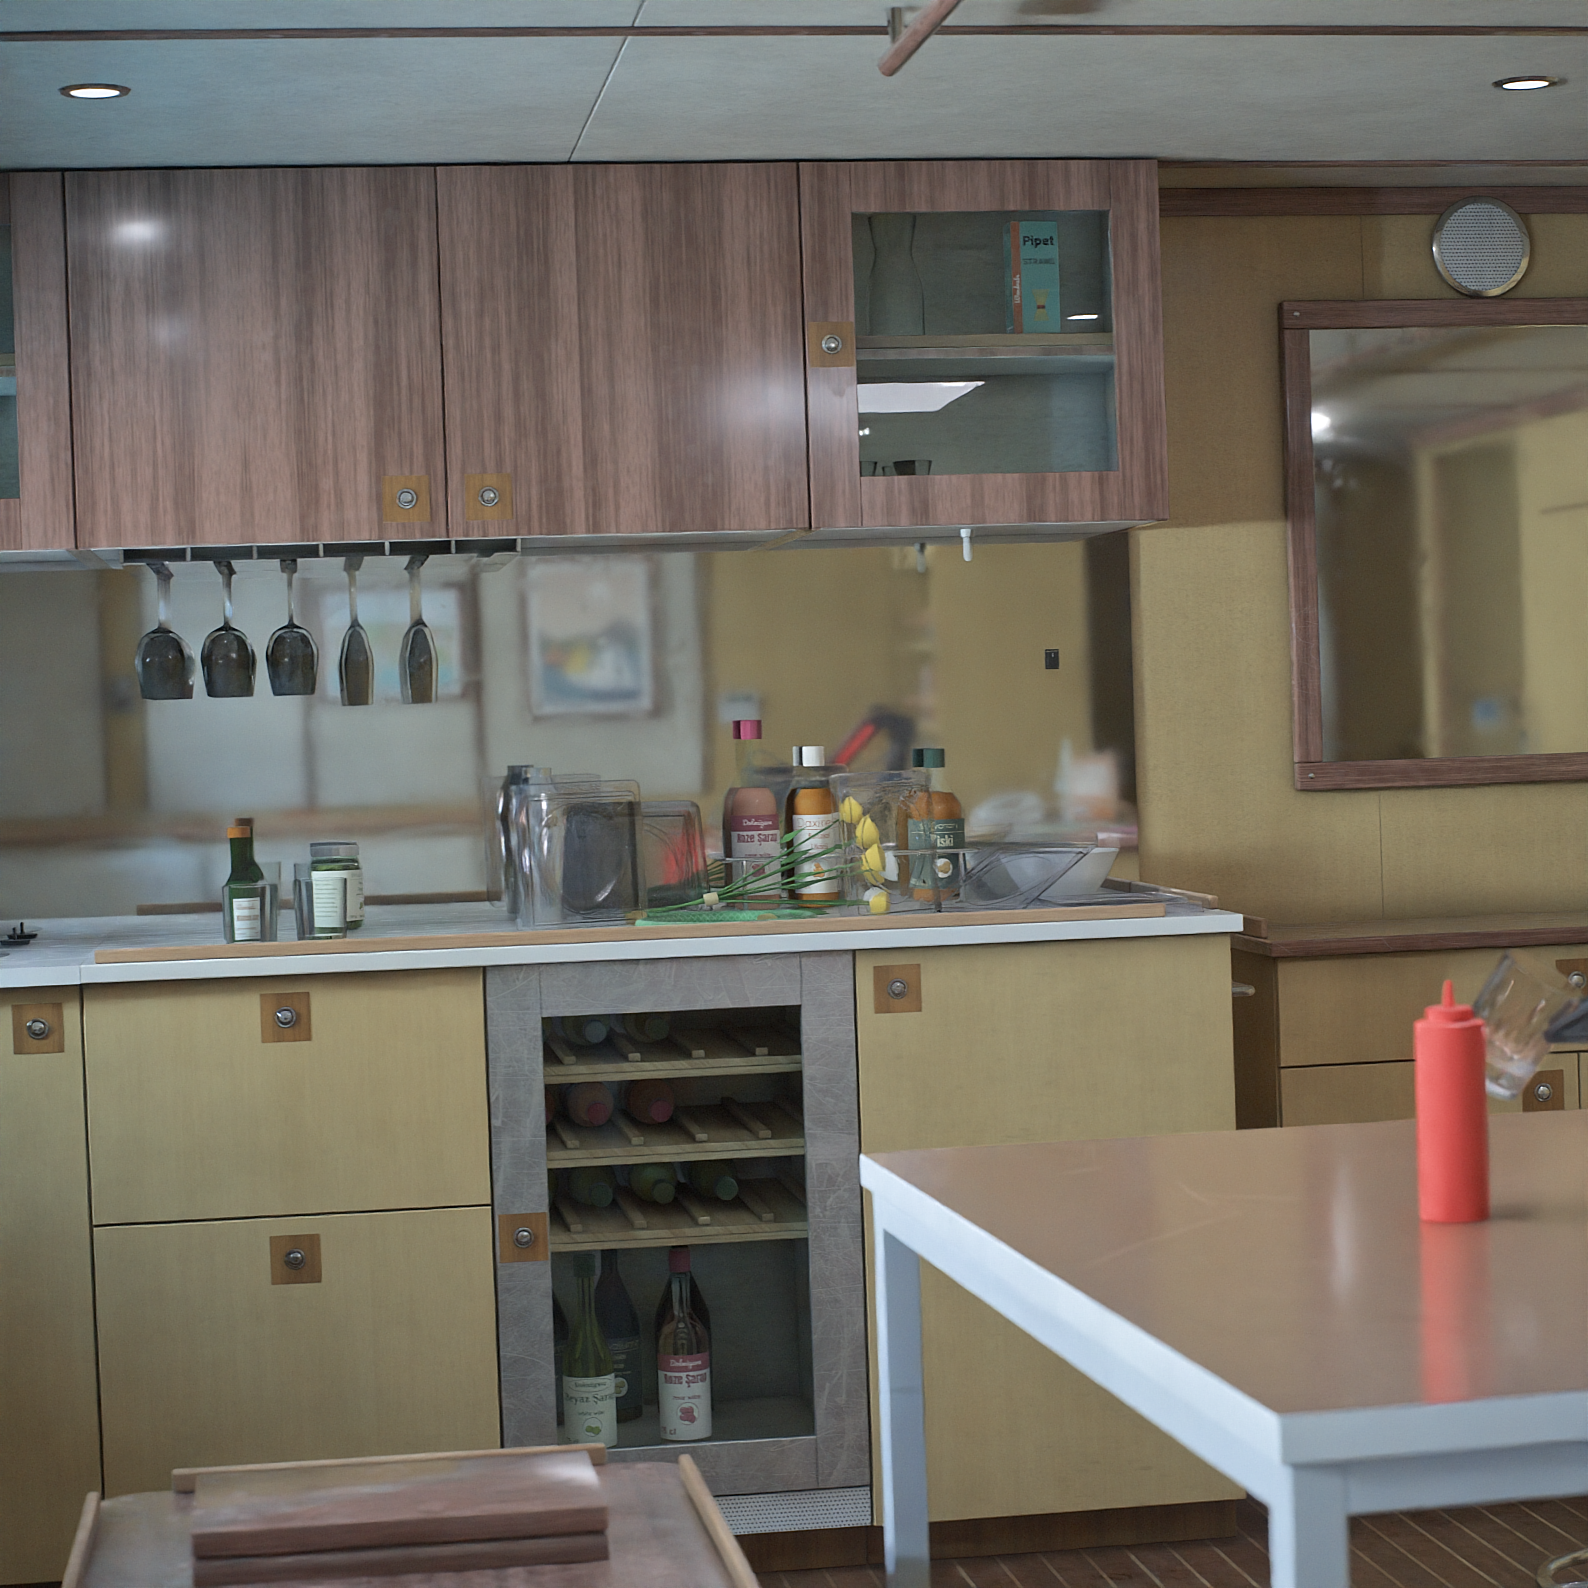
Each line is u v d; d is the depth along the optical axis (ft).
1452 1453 6.464
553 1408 15.167
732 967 15.255
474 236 15.863
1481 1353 6.886
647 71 13.777
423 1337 15.072
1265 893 17.595
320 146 15.279
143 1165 14.868
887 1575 10.331
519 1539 9.404
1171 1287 7.799
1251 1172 9.631
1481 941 16.574
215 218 15.677
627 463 15.994
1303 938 16.517
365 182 15.780
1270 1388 6.620
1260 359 17.538
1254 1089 16.965
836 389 16.141
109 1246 14.852
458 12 12.486
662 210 15.997
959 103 14.762
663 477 16.021
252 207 15.702
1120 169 16.334
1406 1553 15.456
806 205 16.102
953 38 13.307
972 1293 15.453
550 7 12.458
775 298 16.087
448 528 15.932
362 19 12.545
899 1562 10.242
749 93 14.352
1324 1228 8.576
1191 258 17.471
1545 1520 15.964
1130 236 16.348
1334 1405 6.438
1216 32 13.253
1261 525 17.555
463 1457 10.560
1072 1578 15.243
